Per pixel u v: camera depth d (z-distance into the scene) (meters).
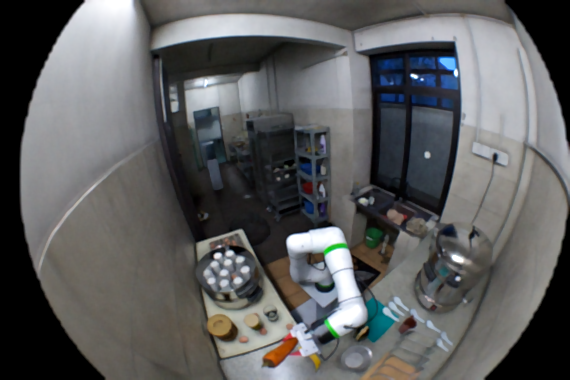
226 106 6.050
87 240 0.190
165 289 0.528
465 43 0.610
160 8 0.537
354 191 2.279
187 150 3.692
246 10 0.977
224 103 5.975
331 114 2.191
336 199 2.580
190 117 5.531
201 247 1.477
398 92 1.641
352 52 1.631
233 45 2.321
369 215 1.924
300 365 0.551
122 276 0.286
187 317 0.580
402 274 0.993
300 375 0.493
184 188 1.663
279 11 1.077
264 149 3.001
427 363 0.353
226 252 1.161
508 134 0.569
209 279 0.931
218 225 3.038
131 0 0.236
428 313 0.654
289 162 3.067
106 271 0.222
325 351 0.617
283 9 1.046
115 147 0.438
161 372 0.156
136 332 0.200
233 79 5.493
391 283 0.952
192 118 5.580
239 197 3.985
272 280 1.950
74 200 0.175
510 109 0.488
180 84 3.120
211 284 0.896
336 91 1.987
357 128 1.980
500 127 0.626
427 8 0.648
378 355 0.526
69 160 0.165
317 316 1.412
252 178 4.365
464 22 0.492
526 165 0.412
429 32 0.842
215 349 0.624
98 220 0.263
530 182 0.381
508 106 0.498
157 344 0.247
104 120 0.348
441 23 0.691
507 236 0.583
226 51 2.539
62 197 0.128
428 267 0.740
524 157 0.438
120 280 0.267
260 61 3.638
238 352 0.636
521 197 0.473
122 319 0.182
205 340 0.595
